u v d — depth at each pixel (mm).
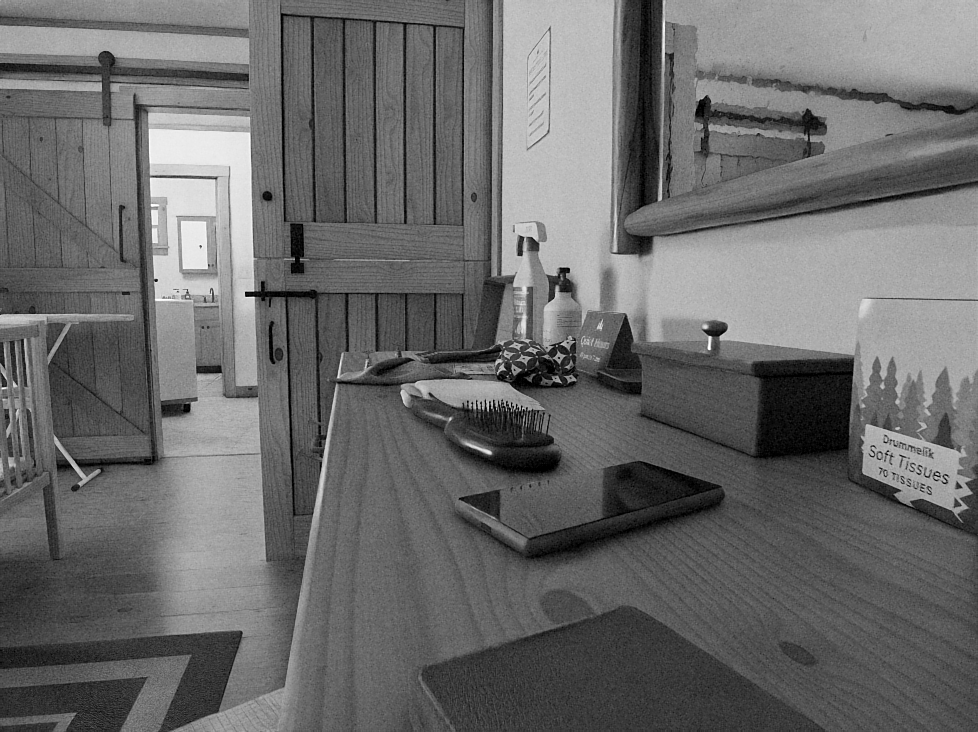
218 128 5387
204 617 1827
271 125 2035
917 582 264
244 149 5472
